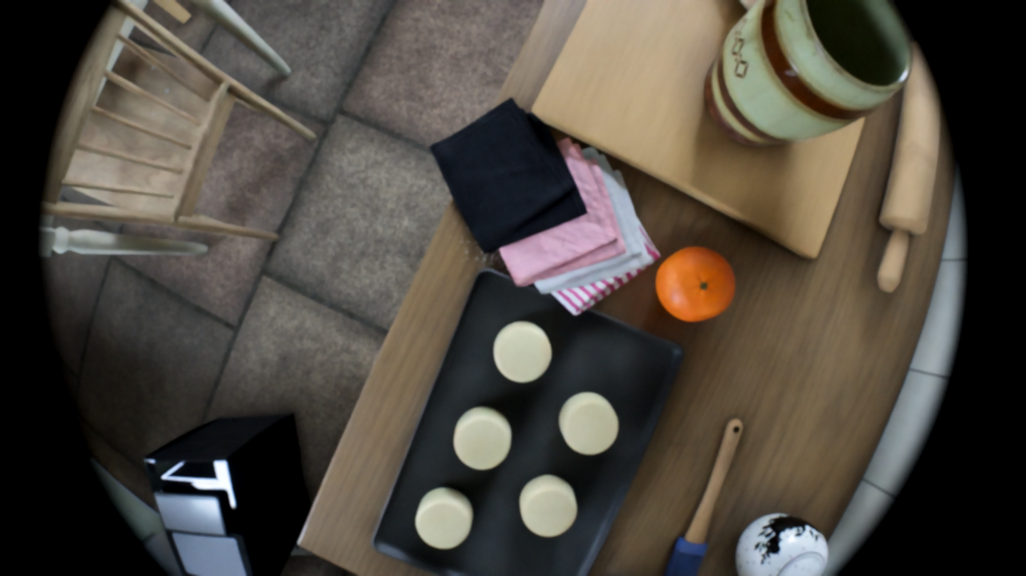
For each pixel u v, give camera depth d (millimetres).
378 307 1346
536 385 430
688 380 434
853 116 292
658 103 424
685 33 427
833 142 423
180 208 913
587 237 425
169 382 1338
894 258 401
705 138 423
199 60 801
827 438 431
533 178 430
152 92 911
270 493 1112
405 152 1364
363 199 1359
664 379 429
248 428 1200
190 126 907
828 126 313
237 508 955
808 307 436
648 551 427
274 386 1336
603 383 430
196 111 908
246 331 1343
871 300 436
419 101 1370
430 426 429
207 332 1344
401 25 1380
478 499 426
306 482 1324
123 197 902
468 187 434
